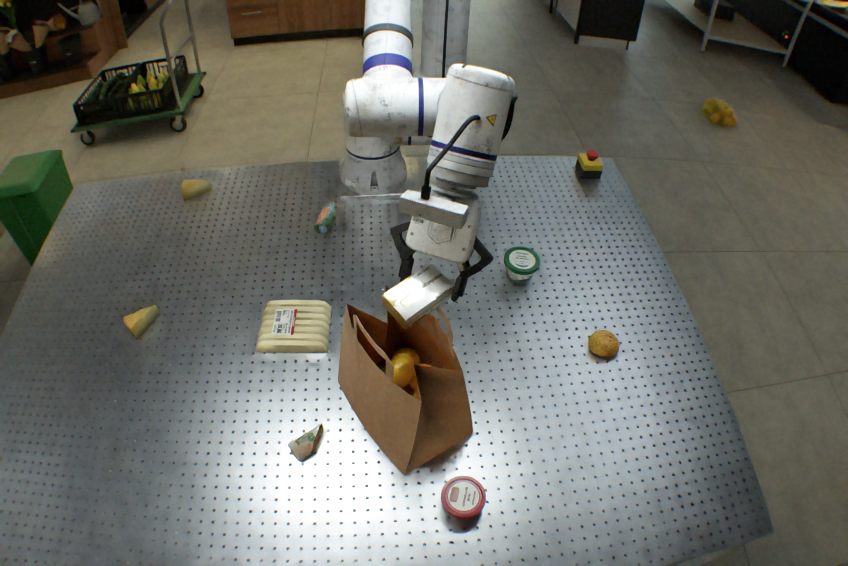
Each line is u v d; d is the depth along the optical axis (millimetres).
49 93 3952
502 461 1035
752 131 3632
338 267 1374
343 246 1425
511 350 1215
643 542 912
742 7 5424
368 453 1041
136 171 3029
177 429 1053
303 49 4176
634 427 1083
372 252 1412
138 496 943
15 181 2063
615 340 1197
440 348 1036
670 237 2716
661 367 1186
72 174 3041
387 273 1364
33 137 3421
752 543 1616
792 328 2310
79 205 1546
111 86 3224
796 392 2058
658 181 3053
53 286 1308
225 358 1179
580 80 3912
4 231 2524
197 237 1442
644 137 3390
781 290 2483
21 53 3951
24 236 2258
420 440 1016
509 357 1202
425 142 1447
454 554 909
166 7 2629
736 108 3878
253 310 1274
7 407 1042
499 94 715
